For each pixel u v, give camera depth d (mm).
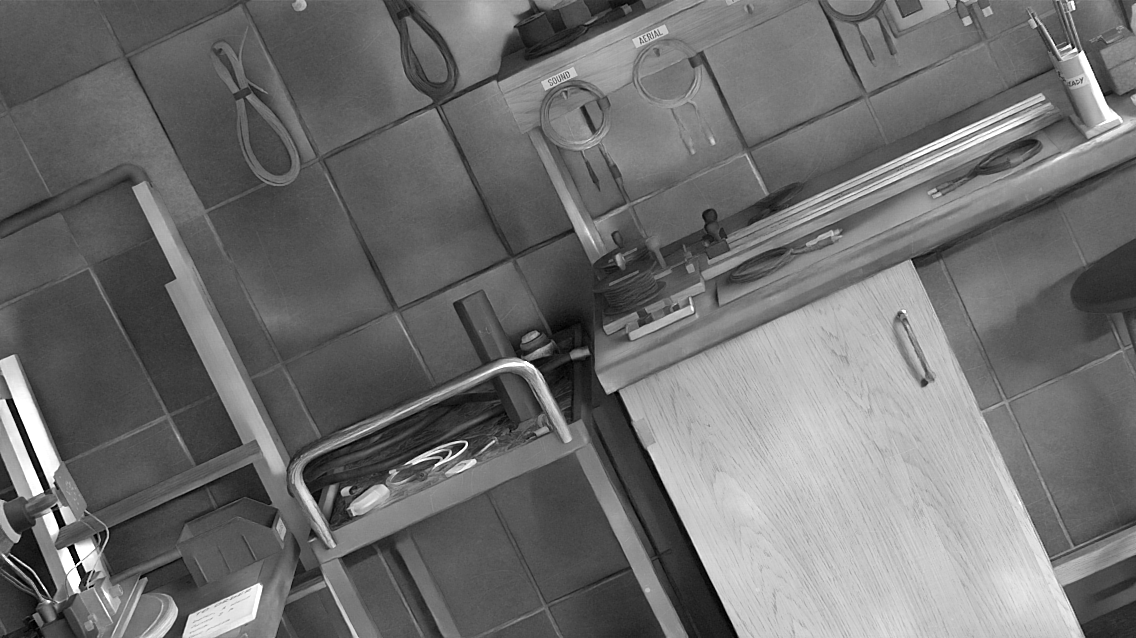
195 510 4920
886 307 4259
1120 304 4380
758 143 4781
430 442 4526
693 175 4795
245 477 4907
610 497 4278
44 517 4770
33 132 4781
